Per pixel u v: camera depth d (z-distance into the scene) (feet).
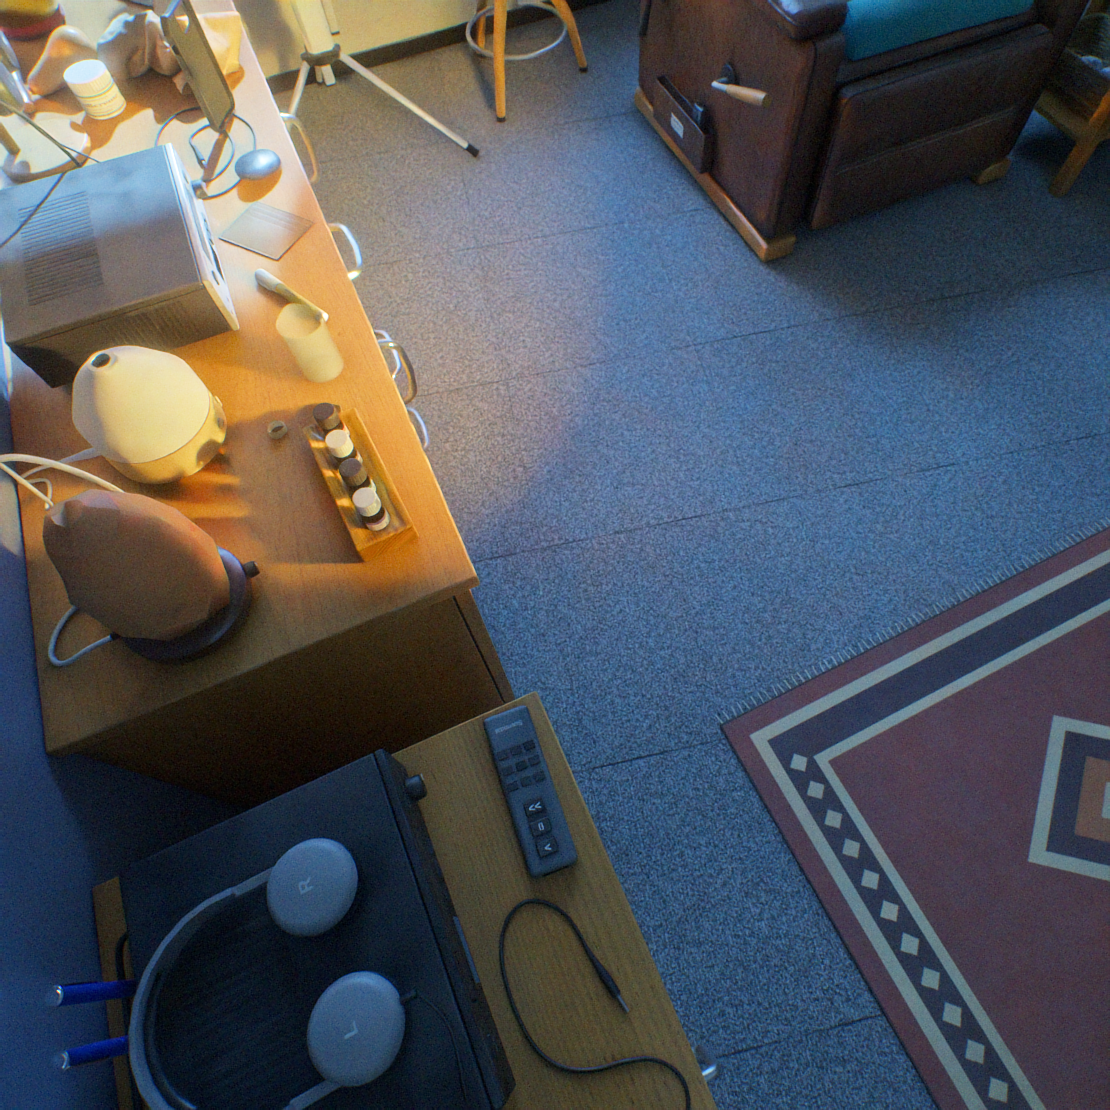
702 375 6.106
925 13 5.415
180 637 2.244
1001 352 6.124
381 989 1.655
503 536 5.463
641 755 4.700
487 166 7.422
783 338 6.265
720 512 5.501
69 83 3.457
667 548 5.376
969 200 6.983
